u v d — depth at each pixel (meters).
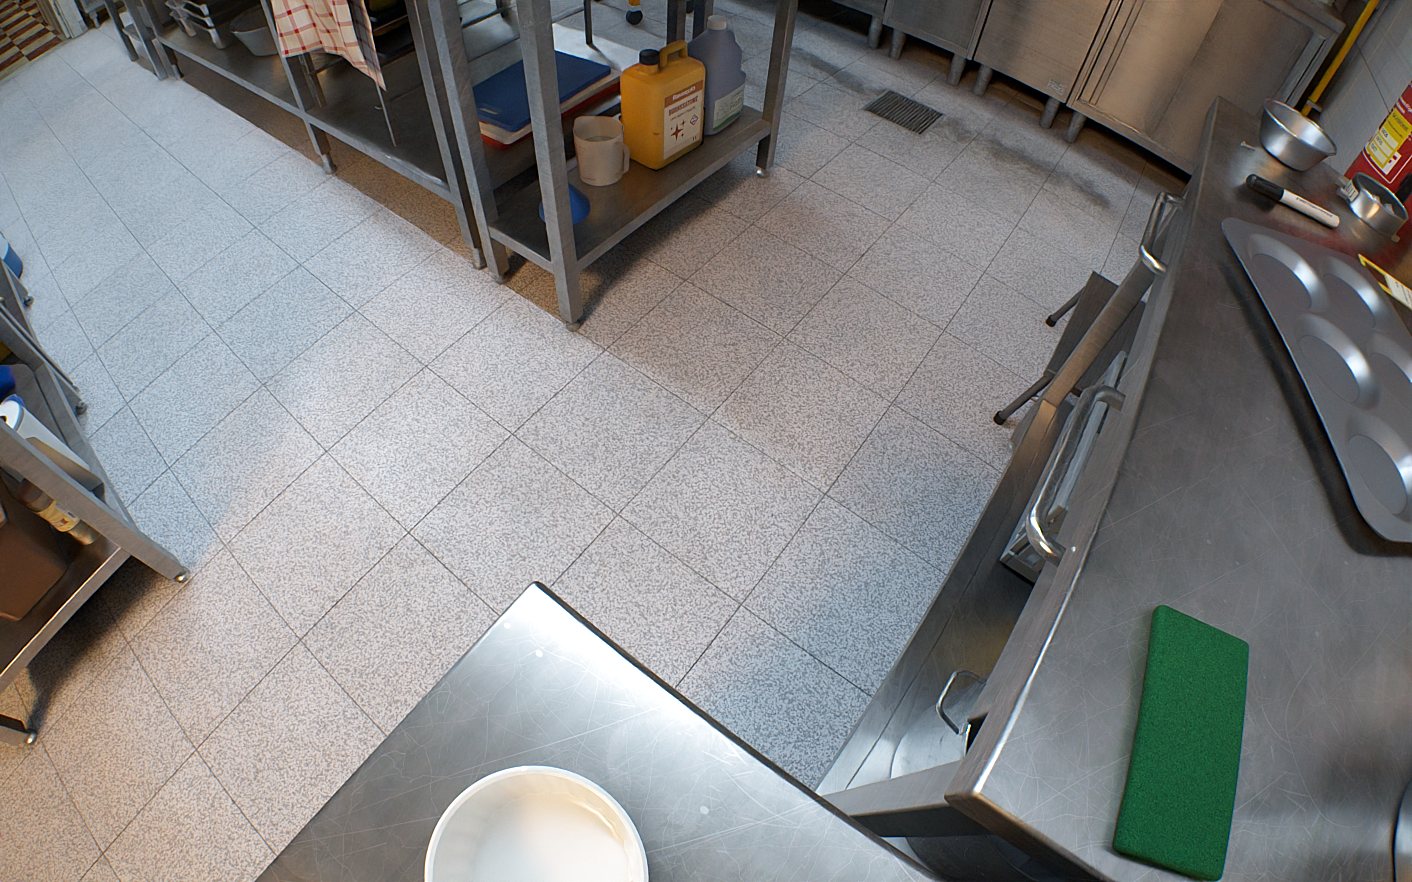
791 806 0.275
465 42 1.896
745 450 1.412
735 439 1.425
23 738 0.908
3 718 0.873
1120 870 0.258
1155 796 0.267
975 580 1.068
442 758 0.276
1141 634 0.324
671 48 1.412
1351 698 0.302
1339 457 0.383
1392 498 0.382
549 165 1.152
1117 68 1.911
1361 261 0.558
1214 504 0.372
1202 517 0.366
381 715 1.076
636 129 1.522
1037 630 0.347
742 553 1.288
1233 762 0.275
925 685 0.971
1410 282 0.559
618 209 1.506
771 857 0.263
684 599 1.233
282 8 1.139
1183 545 0.355
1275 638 0.323
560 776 0.240
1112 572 0.343
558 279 1.421
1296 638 0.323
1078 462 0.940
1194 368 0.435
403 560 1.234
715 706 1.131
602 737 0.287
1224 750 0.278
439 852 0.223
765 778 0.282
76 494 0.858
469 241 1.573
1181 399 0.417
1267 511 0.371
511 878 0.247
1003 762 0.288
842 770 0.900
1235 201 0.578
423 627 1.168
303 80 1.599
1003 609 1.042
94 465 1.069
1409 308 0.528
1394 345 0.467
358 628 1.155
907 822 0.472
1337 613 0.332
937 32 2.224
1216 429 0.405
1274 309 0.463
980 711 0.458
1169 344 0.445
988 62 2.189
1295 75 1.495
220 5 1.825
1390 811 0.262
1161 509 0.367
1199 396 0.420
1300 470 0.392
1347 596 0.339
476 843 0.253
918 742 0.828
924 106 2.262
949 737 0.724
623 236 1.496
